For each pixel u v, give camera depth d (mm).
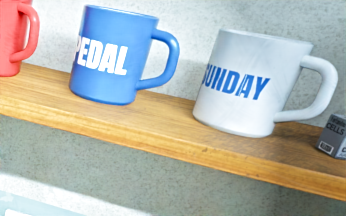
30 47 450
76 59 458
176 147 381
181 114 468
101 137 396
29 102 404
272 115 419
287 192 567
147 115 437
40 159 642
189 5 527
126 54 429
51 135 626
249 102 411
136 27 420
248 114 415
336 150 403
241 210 589
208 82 436
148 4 538
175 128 409
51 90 465
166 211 616
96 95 447
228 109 420
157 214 621
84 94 452
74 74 461
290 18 507
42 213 670
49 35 581
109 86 441
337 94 519
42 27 580
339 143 401
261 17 513
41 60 595
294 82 414
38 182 655
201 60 543
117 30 420
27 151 644
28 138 637
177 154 383
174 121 434
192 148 378
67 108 407
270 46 392
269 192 572
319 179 360
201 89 449
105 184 628
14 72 490
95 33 430
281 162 365
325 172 360
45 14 574
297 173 363
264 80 402
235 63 409
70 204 653
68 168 635
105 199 635
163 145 383
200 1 523
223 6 519
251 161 369
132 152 602
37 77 517
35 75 526
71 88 468
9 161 657
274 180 369
